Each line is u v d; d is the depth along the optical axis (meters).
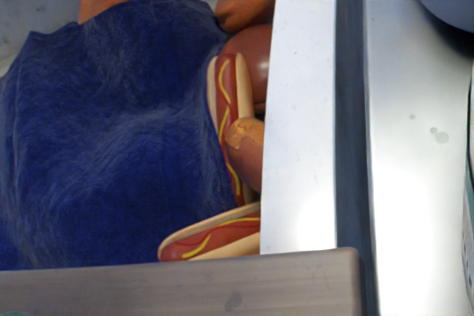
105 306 0.184
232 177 0.453
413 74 0.226
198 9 0.522
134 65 0.479
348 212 0.255
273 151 0.230
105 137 0.463
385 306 0.190
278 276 0.189
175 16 0.494
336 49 0.256
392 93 0.223
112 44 0.475
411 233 0.200
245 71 0.456
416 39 0.234
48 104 0.440
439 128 0.217
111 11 0.458
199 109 0.486
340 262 0.191
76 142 0.448
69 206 0.400
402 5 0.241
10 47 0.546
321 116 0.237
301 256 0.192
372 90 0.224
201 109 0.469
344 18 0.293
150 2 0.482
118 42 0.473
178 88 0.503
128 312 0.183
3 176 0.421
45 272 0.189
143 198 0.436
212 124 0.443
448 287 0.193
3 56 0.557
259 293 0.187
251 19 0.501
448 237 0.200
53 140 0.428
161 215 0.450
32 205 0.397
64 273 0.189
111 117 0.484
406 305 0.190
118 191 0.423
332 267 0.190
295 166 0.228
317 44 0.252
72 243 0.402
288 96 0.241
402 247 0.198
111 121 0.481
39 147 0.414
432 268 0.195
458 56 0.230
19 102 0.415
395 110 0.220
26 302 0.183
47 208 0.397
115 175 0.423
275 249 0.214
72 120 0.457
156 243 0.451
